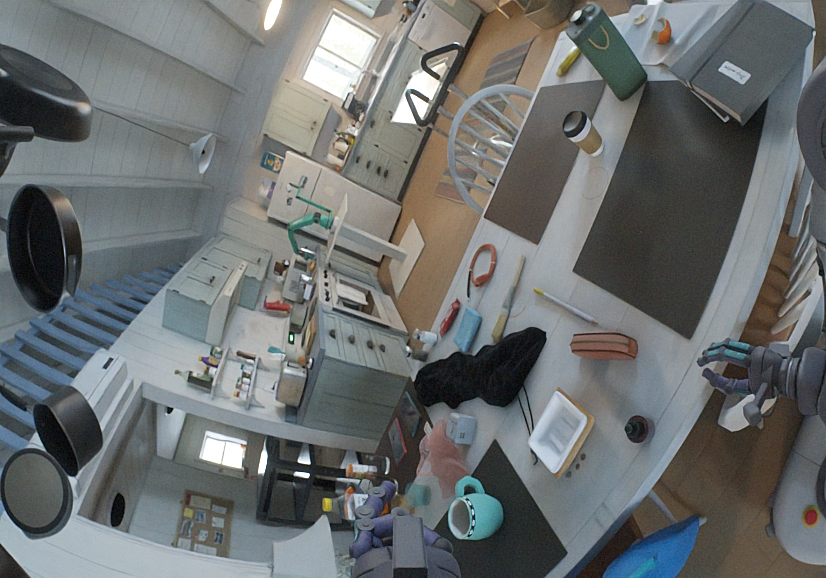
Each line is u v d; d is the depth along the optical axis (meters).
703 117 0.435
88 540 0.638
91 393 1.008
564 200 0.726
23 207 0.307
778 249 0.460
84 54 1.325
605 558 0.607
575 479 0.499
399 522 0.126
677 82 0.493
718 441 0.748
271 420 1.939
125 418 1.252
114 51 1.596
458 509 0.626
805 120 0.093
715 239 0.392
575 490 0.491
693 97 0.457
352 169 3.828
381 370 2.145
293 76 3.623
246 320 2.761
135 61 1.865
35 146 1.207
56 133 0.200
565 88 0.814
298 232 3.835
